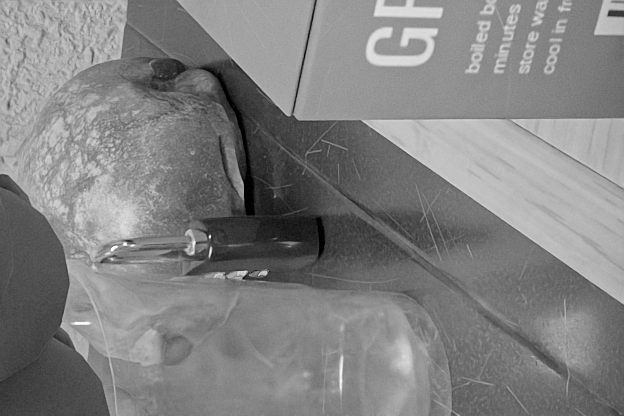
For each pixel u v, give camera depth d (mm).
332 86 231
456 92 241
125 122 532
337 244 492
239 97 549
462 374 434
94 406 122
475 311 428
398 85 236
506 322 417
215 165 531
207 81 553
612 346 378
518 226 305
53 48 677
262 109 534
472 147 318
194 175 526
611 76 252
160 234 523
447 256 439
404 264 459
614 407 379
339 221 491
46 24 672
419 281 452
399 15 230
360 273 481
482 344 426
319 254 503
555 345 398
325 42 227
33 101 682
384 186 467
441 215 441
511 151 306
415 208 453
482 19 237
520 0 238
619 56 251
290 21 229
